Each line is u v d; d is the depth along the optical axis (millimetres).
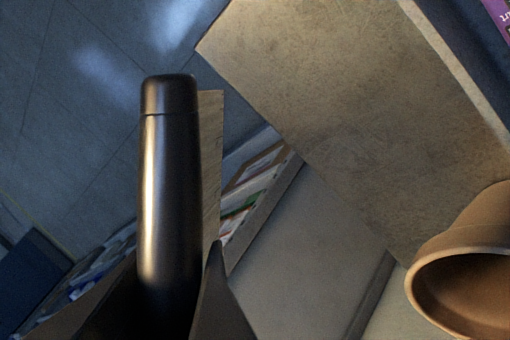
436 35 207
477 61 215
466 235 239
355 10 262
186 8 1259
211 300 115
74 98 2023
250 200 947
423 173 312
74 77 1898
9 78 2278
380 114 303
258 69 347
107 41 1590
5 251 5141
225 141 1579
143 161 125
